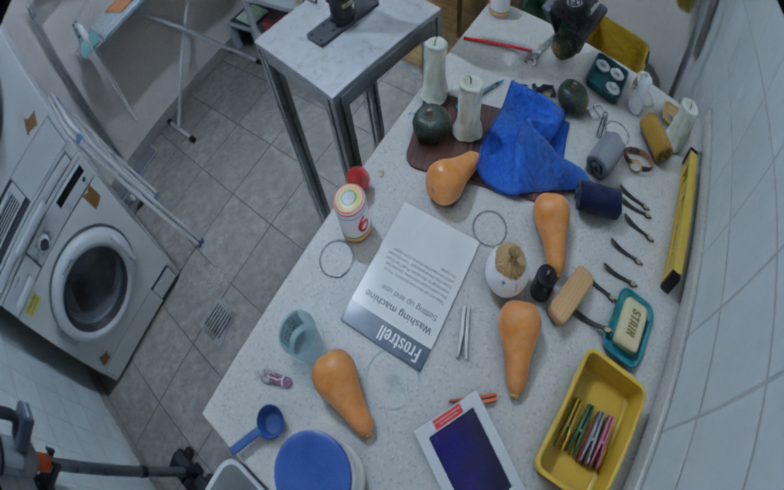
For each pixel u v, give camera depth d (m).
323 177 1.894
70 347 1.224
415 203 0.719
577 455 0.517
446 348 0.614
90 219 1.168
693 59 0.987
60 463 0.691
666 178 0.693
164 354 1.614
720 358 0.378
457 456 0.540
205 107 2.221
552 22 0.766
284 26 0.946
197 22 2.083
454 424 0.556
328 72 0.846
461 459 0.538
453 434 0.551
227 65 2.363
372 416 0.584
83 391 1.337
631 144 0.732
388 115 2.008
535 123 0.695
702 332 0.467
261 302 1.673
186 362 1.592
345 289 0.668
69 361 1.394
